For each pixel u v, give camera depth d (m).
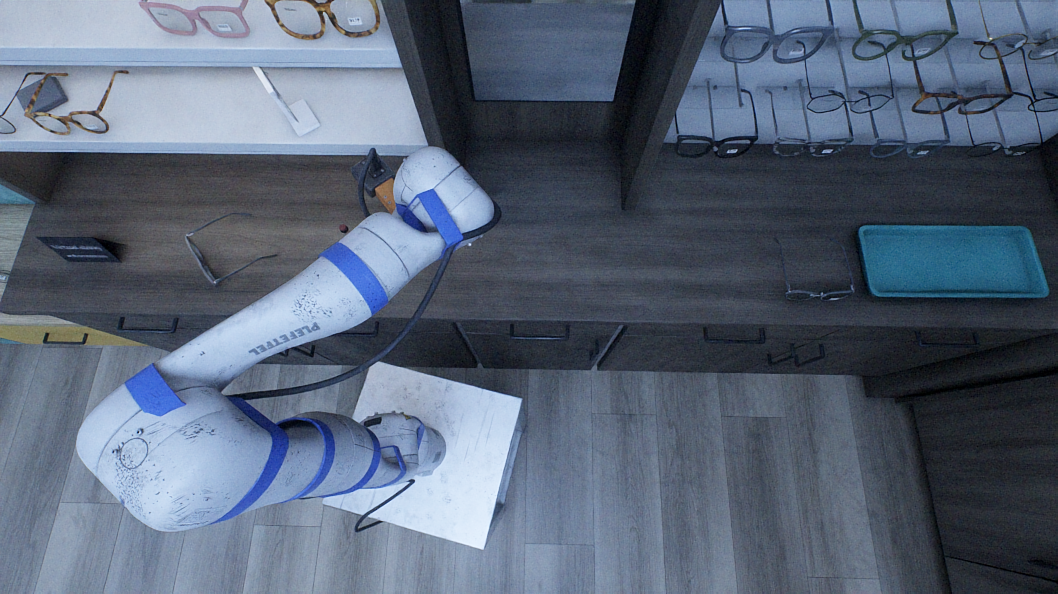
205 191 1.144
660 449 1.726
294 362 1.683
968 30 0.850
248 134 0.916
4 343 1.782
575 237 1.096
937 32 0.677
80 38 0.708
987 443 1.381
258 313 0.403
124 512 1.690
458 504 1.018
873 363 1.487
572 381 1.801
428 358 1.564
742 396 1.776
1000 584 1.336
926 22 0.837
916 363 1.473
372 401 1.083
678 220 1.105
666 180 1.136
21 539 1.669
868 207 1.108
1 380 1.832
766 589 1.594
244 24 0.684
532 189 1.134
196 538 1.662
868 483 1.684
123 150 0.941
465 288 1.064
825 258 1.073
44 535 1.672
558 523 1.660
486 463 1.041
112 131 0.922
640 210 1.114
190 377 0.382
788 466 1.704
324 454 0.490
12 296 1.074
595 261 1.079
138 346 1.863
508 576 1.615
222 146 0.922
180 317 1.079
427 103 0.792
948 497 1.508
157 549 1.654
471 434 1.059
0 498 1.709
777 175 1.135
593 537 1.646
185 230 1.115
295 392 0.477
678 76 0.725
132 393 0.350
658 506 1.672
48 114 0.875
